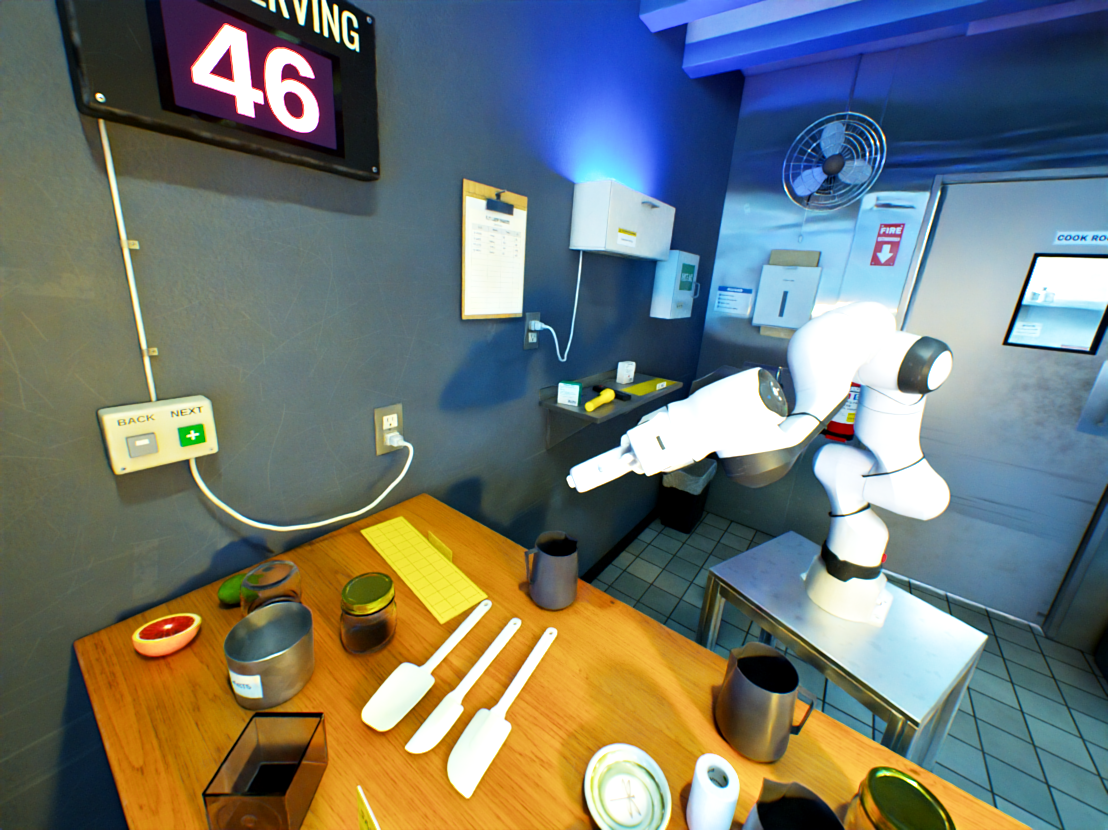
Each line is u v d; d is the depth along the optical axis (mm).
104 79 505
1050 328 4362
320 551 859
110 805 712
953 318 2039
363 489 971
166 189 607
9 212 504
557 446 1601
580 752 531
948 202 1981
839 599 1000
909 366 724
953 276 2014
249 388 744
